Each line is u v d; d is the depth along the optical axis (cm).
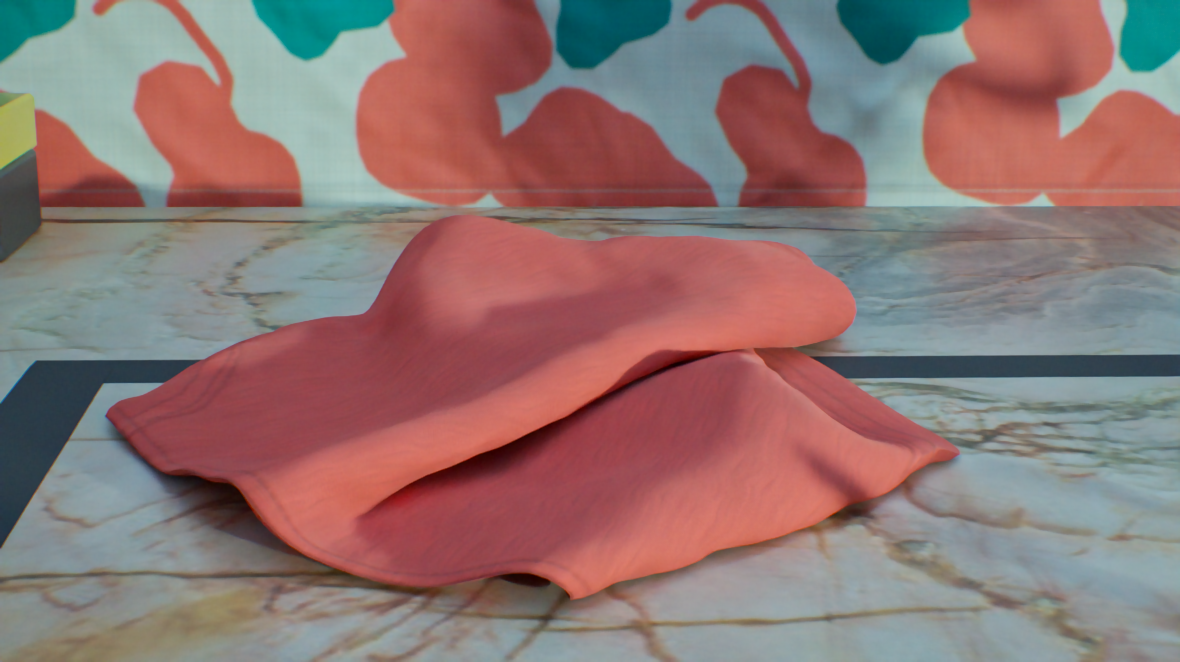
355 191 73.3
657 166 74.2
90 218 70.0
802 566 35.0
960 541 36.5
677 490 35.0
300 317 54.5
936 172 75.4
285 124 72.3
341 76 72.0
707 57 73.1
